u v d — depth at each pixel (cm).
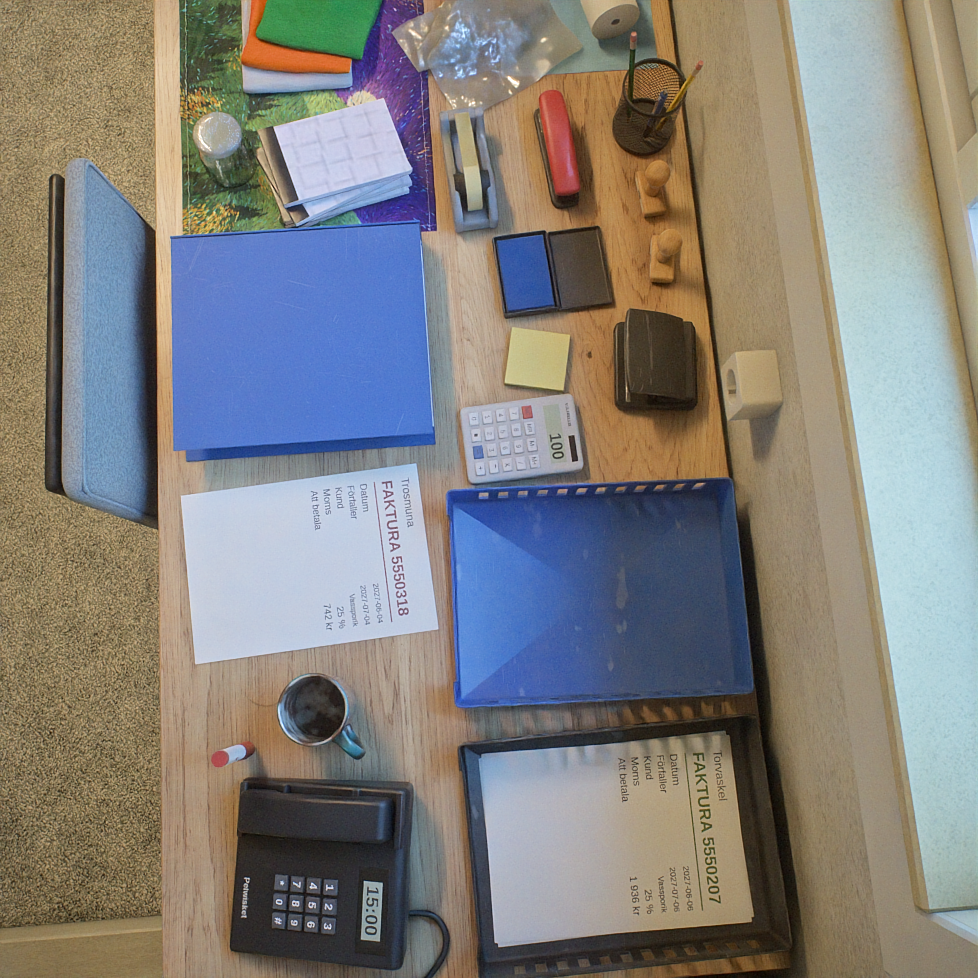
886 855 81.5
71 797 183.3
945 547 81.1
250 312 119.6
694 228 128.8
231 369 118.1
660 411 123.8
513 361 123.9
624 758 114.6
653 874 112.1
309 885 107.5
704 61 123.6
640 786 114.0
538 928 110.8
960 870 76.1
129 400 120.4
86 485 109.4
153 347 131.1
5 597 190.6
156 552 192.6
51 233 116.4
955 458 82.6
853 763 91.0
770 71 96.0
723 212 120.0
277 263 120.9
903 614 80.0
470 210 125.6
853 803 91.7
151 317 131.4
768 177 102.9
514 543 119.9
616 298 126.8
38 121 210.9
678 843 112.8
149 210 207.0
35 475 195.4
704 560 119.7
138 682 187.6
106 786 183.8
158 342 124.9
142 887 180.3
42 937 171.0
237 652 117.1
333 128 125.3
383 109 126.6
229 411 117.0
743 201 111.9
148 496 124.8
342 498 121.0
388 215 128.7
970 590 80.4
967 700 78.6
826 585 94.7
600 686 116.5
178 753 114.9
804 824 106.0
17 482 195.1
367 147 125.1
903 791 77.7
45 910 179.3
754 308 110.6
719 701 116.7
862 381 83.9
